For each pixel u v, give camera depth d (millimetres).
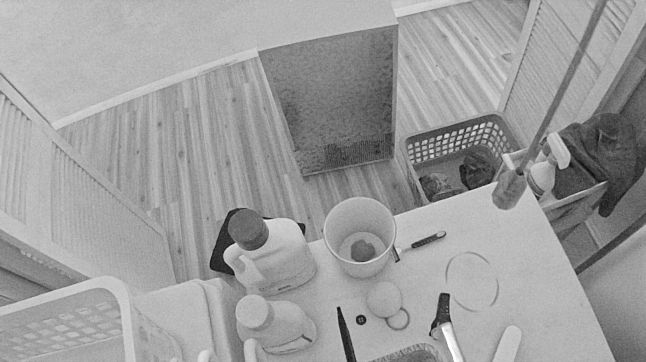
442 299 722
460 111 2106
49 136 1156
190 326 781
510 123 1758
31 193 959
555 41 1231
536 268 769
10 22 1733
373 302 726
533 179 1004
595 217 1617
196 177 2109
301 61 1355
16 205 879
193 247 1909
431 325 709
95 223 1282
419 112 2135
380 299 720
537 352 688
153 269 1625
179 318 792
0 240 903
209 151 2183
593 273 1001
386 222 759
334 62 1381
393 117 1704
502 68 2225
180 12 2084
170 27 2144
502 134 1771
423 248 826
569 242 1676
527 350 694
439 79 2234
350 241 849
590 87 1112
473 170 1780
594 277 981
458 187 1802
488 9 2500
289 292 816
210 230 1943
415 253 823
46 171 1074
